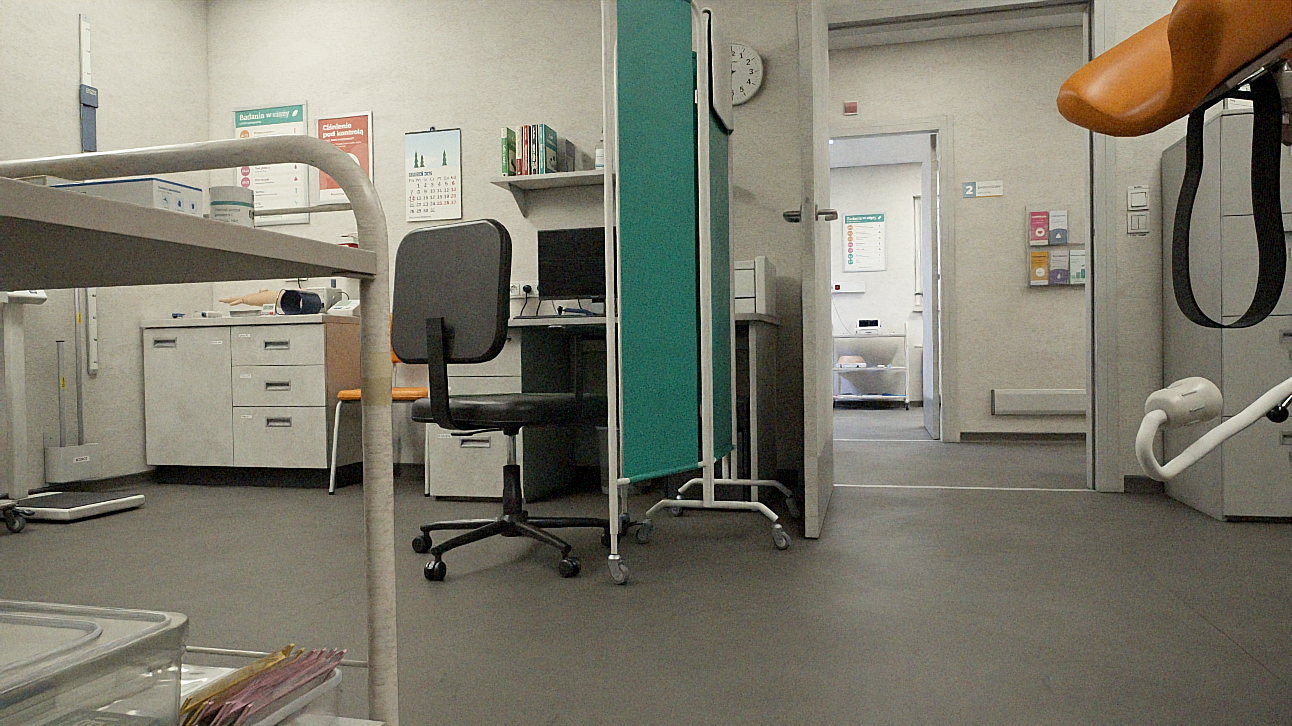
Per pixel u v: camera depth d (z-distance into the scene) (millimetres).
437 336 2315
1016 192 5486
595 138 4088
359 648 1771
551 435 3807
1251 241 2864
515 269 4203
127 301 4106
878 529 2885
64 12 3793
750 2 3893
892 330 9300
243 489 4011
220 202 692
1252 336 2869
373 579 742
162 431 4151
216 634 1875
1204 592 2076
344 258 688
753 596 2110
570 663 1667
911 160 9111
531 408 2302
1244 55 810
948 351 5597
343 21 4411
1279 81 873
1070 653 1676
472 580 2303
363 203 738
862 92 5709
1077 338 5414
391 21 4343
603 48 2219
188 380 4107
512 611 2016
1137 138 3513
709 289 2647
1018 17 3723
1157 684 1513
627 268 2298
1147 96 838
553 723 1394
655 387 2406
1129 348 3536
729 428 3019
